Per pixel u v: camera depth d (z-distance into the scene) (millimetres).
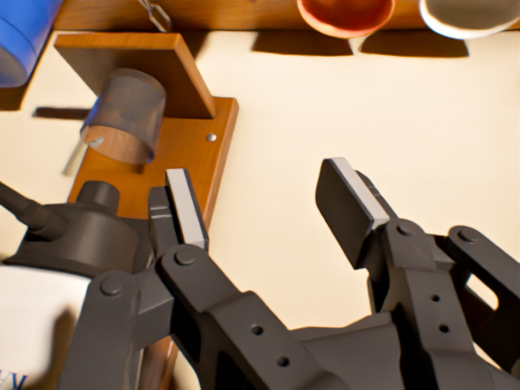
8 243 507
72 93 574
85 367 98
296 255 438
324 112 493
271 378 96
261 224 457
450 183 436
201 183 466
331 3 480
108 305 111
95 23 594
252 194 472
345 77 505
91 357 100
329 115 491
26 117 574
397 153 458
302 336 113
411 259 136
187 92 456
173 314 125
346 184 162
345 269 424
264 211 462
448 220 423
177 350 419
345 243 166
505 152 437
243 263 445
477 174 434
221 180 485
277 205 462
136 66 433
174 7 544
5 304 337
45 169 536
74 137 547
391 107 480
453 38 498
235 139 502
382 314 121
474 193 428
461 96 469
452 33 457
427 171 445
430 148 454
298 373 98
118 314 109
